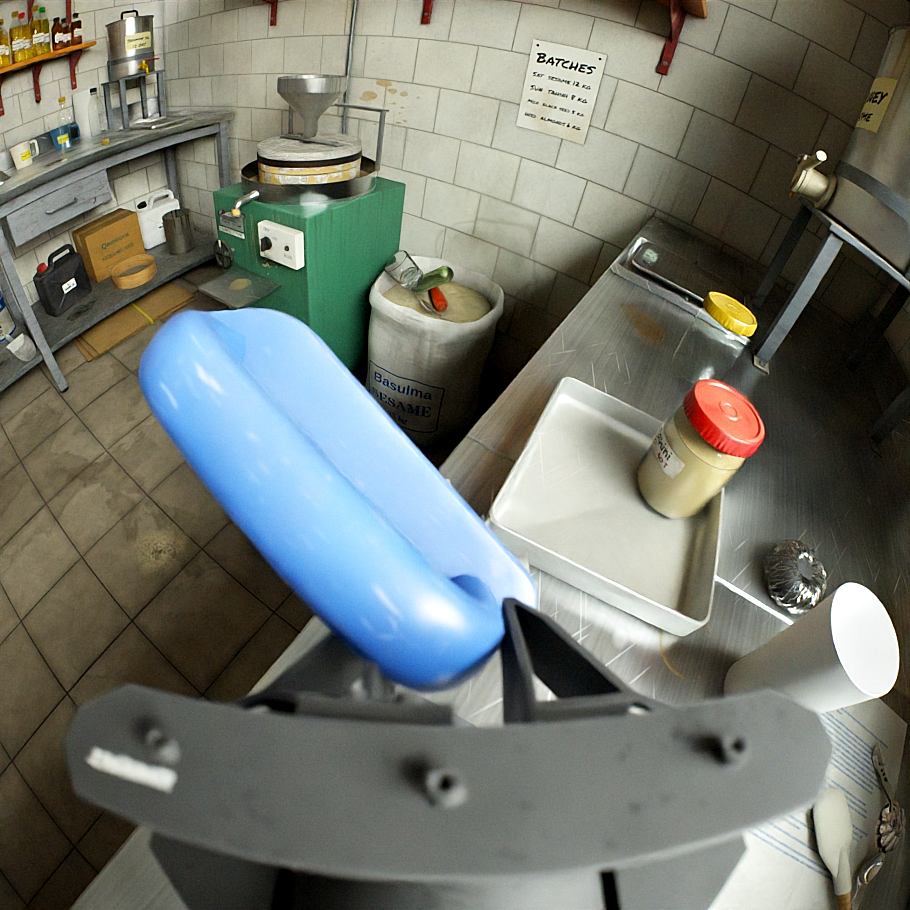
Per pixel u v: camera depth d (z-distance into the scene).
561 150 0.995
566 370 0.467
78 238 1.432
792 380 0.576
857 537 0.386
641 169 0.923
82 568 1.024
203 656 0.972
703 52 0.634
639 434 0.413
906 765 0.211
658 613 0.279
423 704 0.058
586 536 0.334
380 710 0.056
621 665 0.274
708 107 0.724
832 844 0.167
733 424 0.287
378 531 0.089
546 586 0.306
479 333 1.171
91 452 1.273
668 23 0.624
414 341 1.192
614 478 0.376
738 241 0.902
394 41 0.953
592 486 0.366
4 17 0.509
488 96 0.976
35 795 0.594
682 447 0.309
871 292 0.749
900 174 0.304
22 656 0.808
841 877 0.146
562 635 0.101
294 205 0.998
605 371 0.479
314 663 0.096
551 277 1.273
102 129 1.287
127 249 1.646
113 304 1.499
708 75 0.669
